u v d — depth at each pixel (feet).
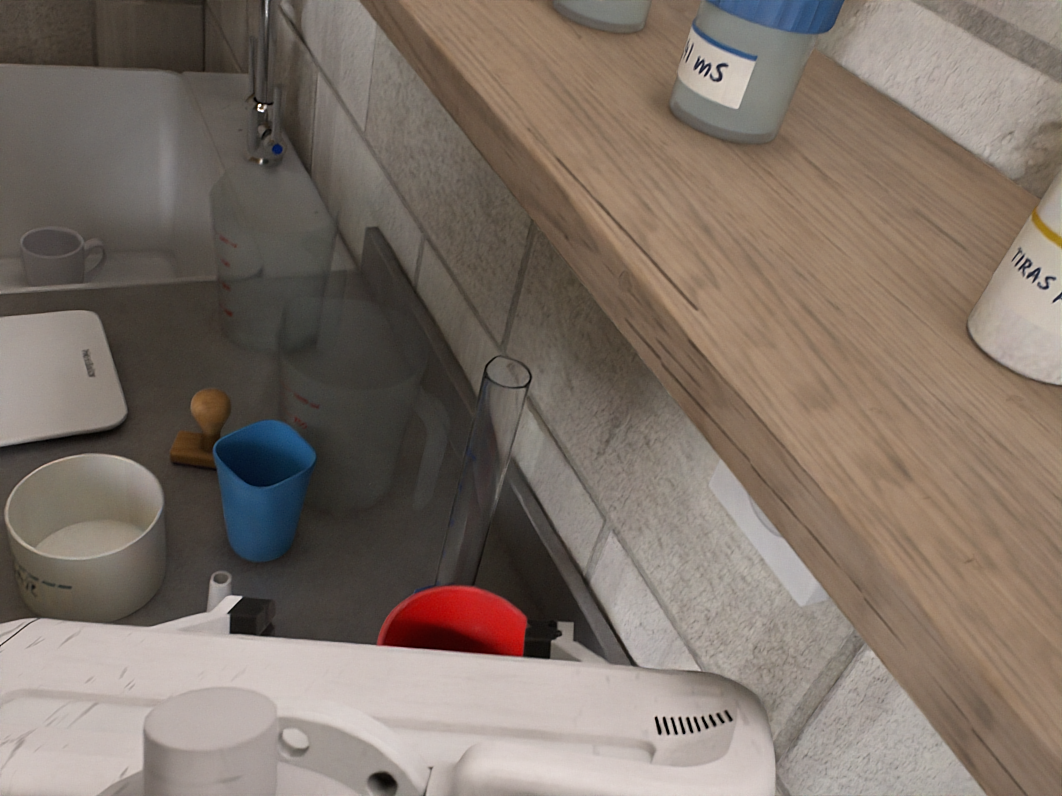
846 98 1.300
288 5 4.215
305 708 0.597
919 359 0.799
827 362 0.764
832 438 0.685
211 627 0.897
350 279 3.485
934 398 0.757
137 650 0.760
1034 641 0.571
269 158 4.114
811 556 0.660
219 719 0.448
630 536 2.159
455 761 0.643
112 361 2.793
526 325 2.504
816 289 0.855
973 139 1.258
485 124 1.039
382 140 3.315
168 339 3.009
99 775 0.590
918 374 0.780
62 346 2.793
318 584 2.411
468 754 0.582
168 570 2.345
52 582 2.072
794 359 0.756
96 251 5.028
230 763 0.427
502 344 2.674
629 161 0.982
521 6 1.301
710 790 0.568
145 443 2.650
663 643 2.096
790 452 0.668
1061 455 0.733
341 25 3.580
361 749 0.592
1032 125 1.182
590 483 2.302
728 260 0.861
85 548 2.327
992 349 0.821
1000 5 1.202
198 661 0.747
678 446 1.948
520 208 2.446
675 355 0.775
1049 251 0.763
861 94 1.328
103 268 4.723
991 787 0.549
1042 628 0.581
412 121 3.041
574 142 0.989
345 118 3.669
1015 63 1.198
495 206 2.576
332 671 0.744
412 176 3.101
